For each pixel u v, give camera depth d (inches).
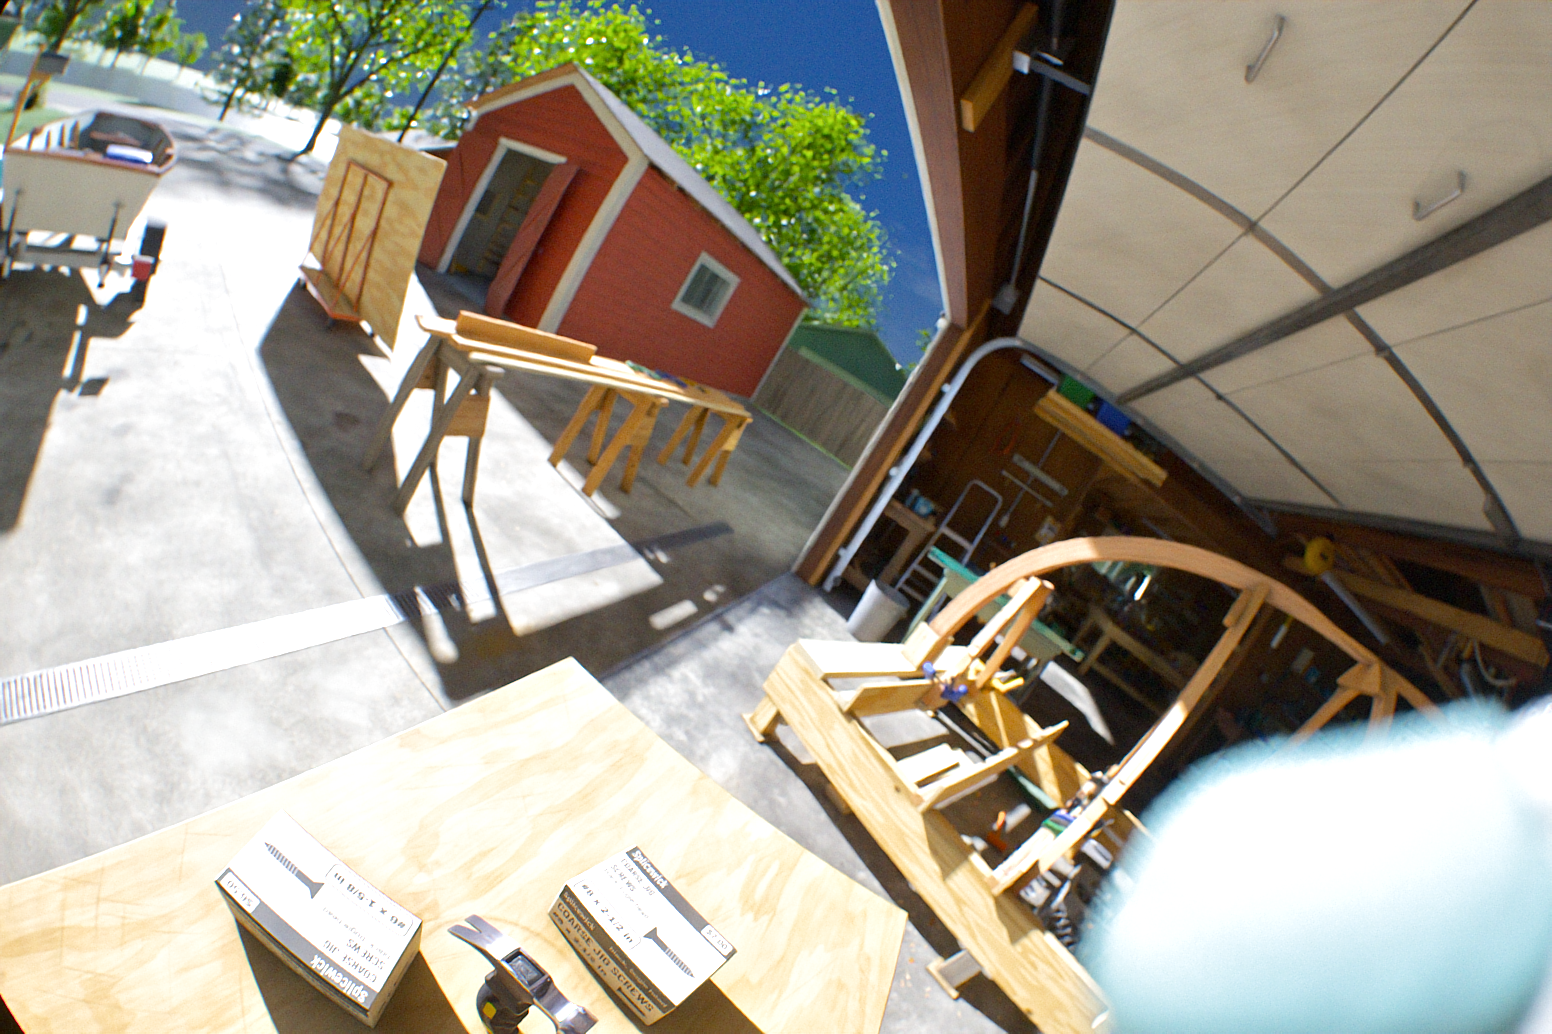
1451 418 28.25
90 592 20.60
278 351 83.22
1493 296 14.44
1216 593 347.52
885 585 145.95
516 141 223.17
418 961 9.00
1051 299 94.68
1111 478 319.91
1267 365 57.27
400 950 7.69
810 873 21.22
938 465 202.43
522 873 14.06
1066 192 56.07
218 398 58.07
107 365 36.29
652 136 253.43
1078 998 38.86
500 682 60.54
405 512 75.50
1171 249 52.41
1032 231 130.88
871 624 137.16
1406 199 17.79
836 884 21.25
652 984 11.06
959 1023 44.23
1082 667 250.37
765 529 179.61
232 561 41.90
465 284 258.21
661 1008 10.90
